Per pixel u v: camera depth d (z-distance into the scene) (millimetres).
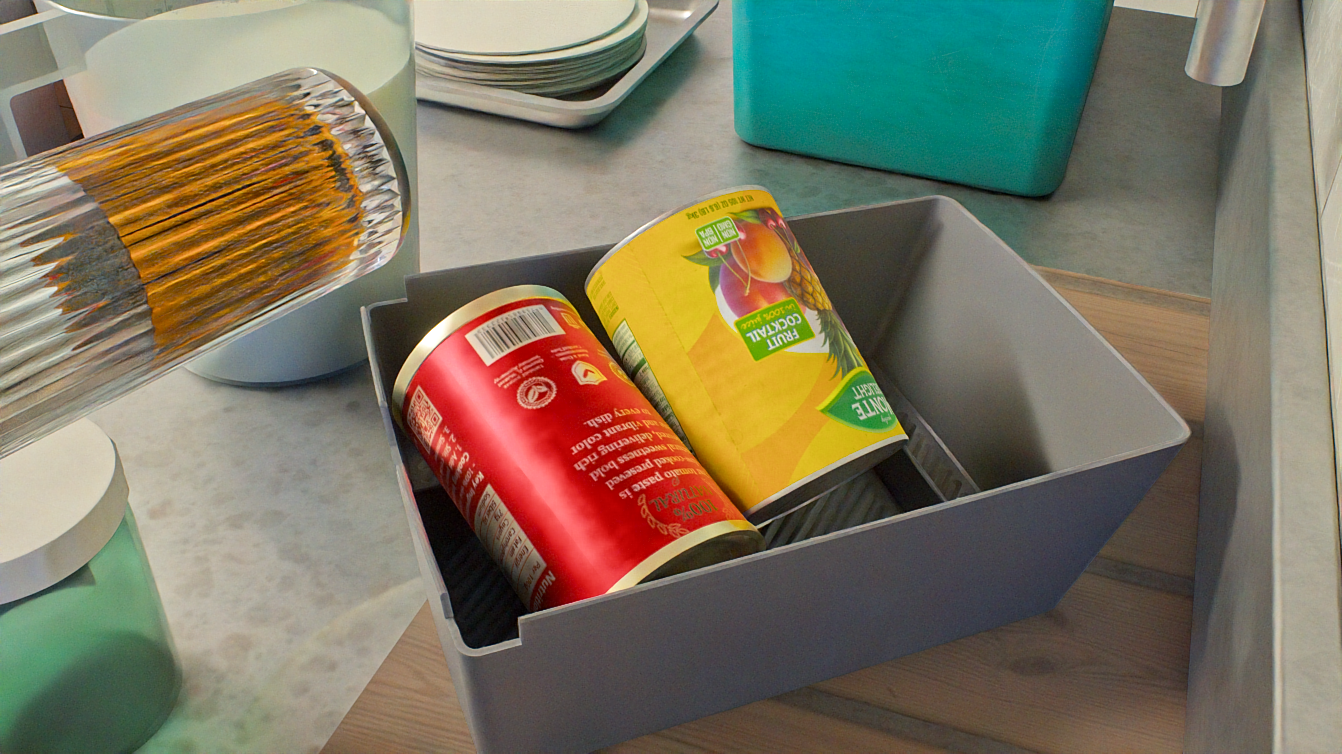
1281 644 314
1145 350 579
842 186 703
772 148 732
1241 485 413
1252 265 500
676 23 880
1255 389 428
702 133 752
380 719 414
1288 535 344
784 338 424
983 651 439
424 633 443
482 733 380
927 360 535
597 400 403
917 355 541
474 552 467
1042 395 477
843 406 422
